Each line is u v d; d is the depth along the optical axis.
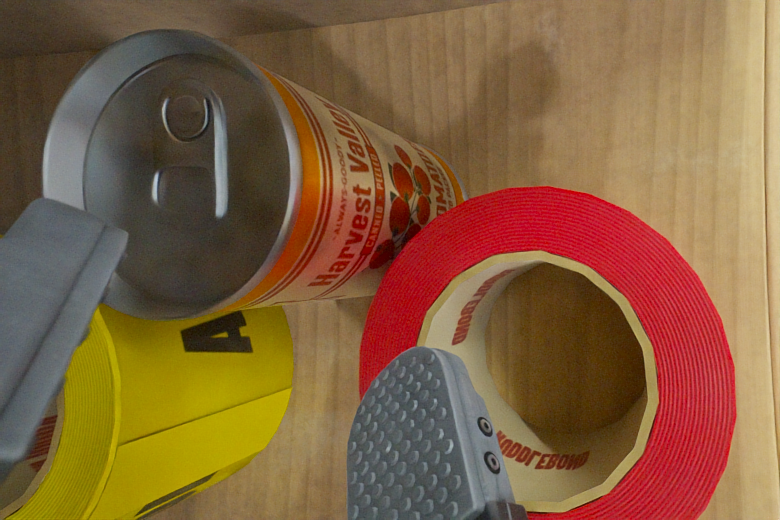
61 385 0.064
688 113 0.202
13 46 0.283
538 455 0.190
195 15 0.243
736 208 0.197
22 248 0.070
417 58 0.235
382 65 0.239
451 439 0.110
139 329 0.187
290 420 0.248
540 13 0.220
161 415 0.188
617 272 0.149
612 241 0.149
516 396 0.219
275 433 0.250
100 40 0.272
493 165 0.224
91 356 0.178
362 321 0.240
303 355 0.247
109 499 0.180
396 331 0.168
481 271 0.160
